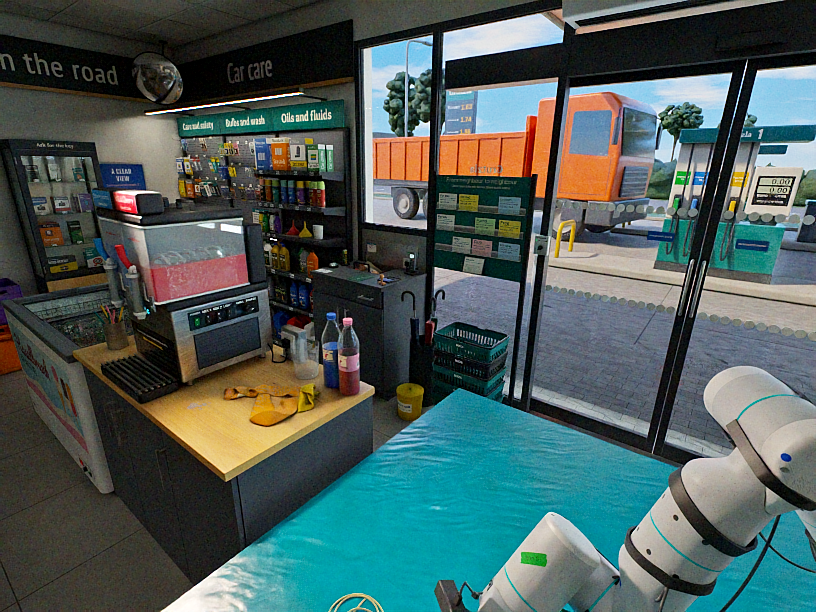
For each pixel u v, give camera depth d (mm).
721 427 632
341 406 1492
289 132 3804
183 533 1597
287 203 3667
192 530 1520
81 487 2322
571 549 627
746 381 589
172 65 4228
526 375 2963
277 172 3573
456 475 1409
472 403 1840
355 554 1117
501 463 1469
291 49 3558
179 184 4973
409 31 2870
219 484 1253
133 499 1947
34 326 2269
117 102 4388
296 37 3490
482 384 2645
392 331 3077
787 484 491
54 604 1708
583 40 2258
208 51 4298
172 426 1361
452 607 661
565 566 626
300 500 1439
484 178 2719
